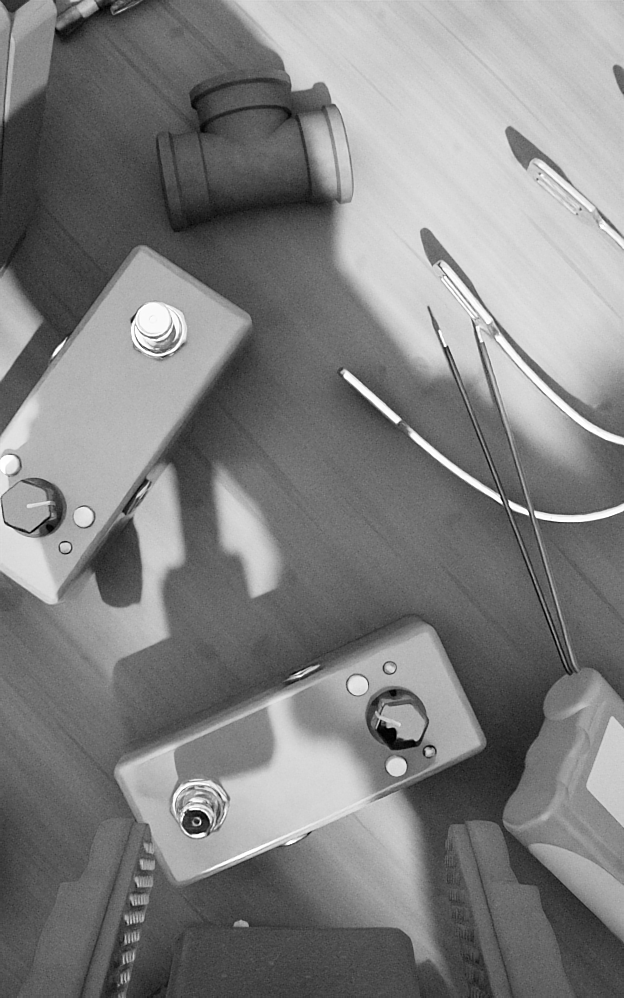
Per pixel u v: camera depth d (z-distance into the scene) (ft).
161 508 1.213
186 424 1.133
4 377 1.209
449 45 1.241
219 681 1.211
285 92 1.171
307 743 1.095
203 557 1.213
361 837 1.213
